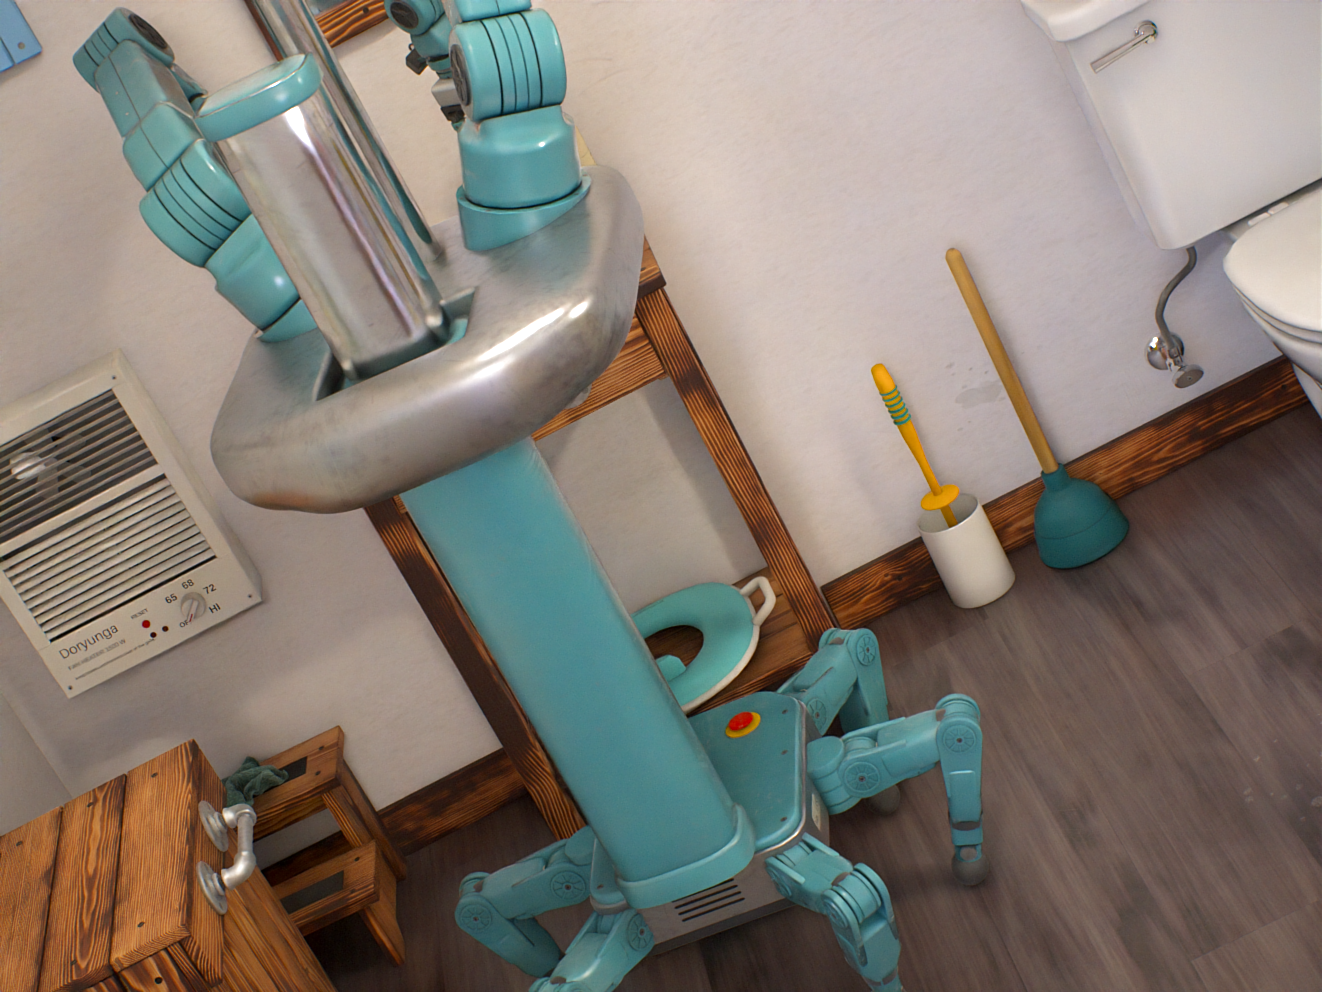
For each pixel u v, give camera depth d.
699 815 3.107
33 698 3.931
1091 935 3.191
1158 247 3.881
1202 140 3.606
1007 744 3.603
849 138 3.761
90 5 3.562
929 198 3.809
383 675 3.987
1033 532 4.015
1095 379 3.948
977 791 3.284
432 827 4.079
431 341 2.863
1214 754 3.377
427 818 4.072
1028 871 3.349
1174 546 3.829
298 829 4.068
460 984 3.728
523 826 4.008
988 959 3.241
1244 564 3.708
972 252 3.848
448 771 4.062
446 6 3.014
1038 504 3.926
